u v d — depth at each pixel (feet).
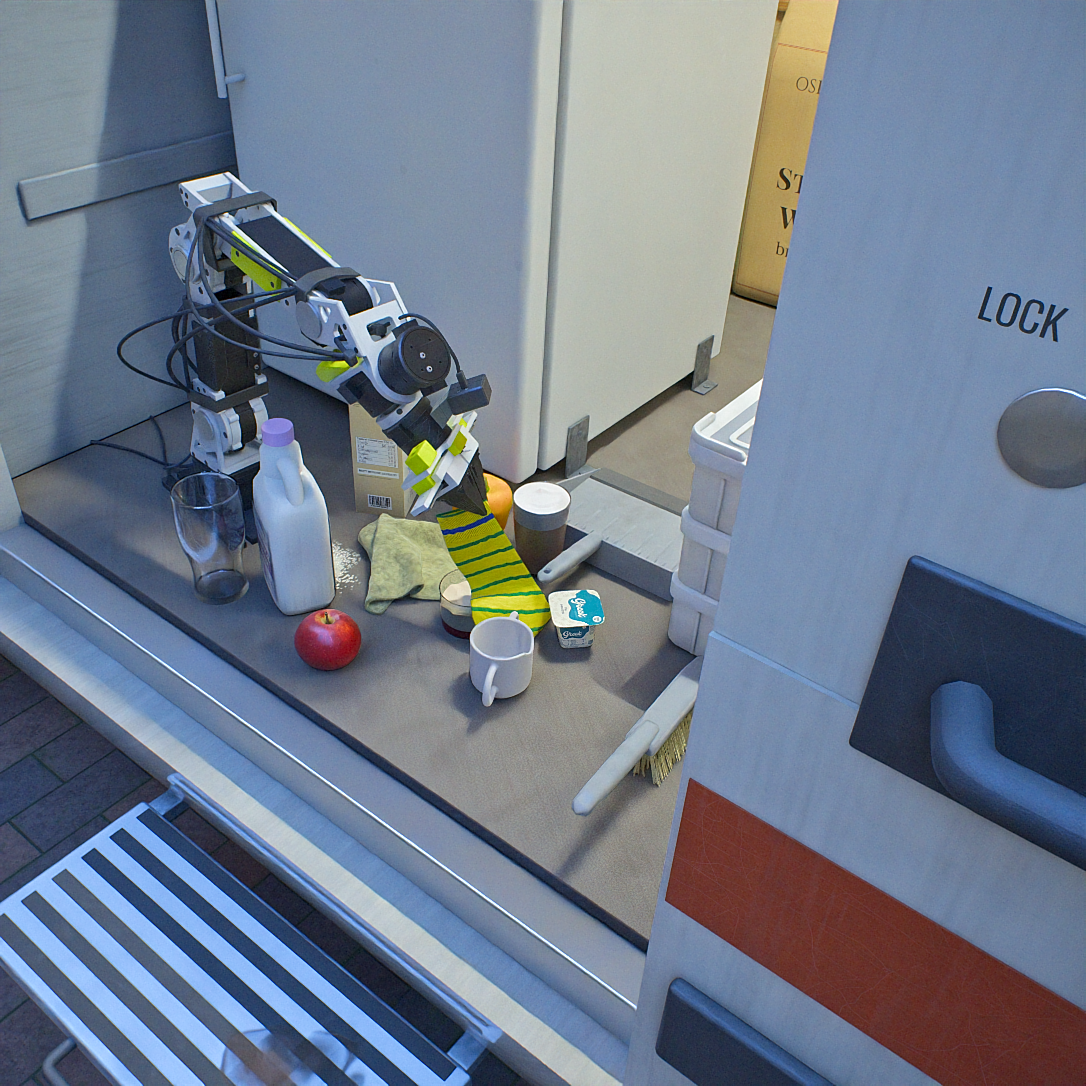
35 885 4.215
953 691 1.246
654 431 5.601
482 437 4.857
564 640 4.156
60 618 4.563
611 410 5.308
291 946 4.045
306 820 3.792
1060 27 0.913
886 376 1.159
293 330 5.379
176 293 5.273
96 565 4.513
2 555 4.650
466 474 3.828
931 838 1.415
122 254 4.946
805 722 1.460
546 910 3.303
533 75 3.802
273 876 5.374
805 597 1.371
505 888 3.360
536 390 4.658
